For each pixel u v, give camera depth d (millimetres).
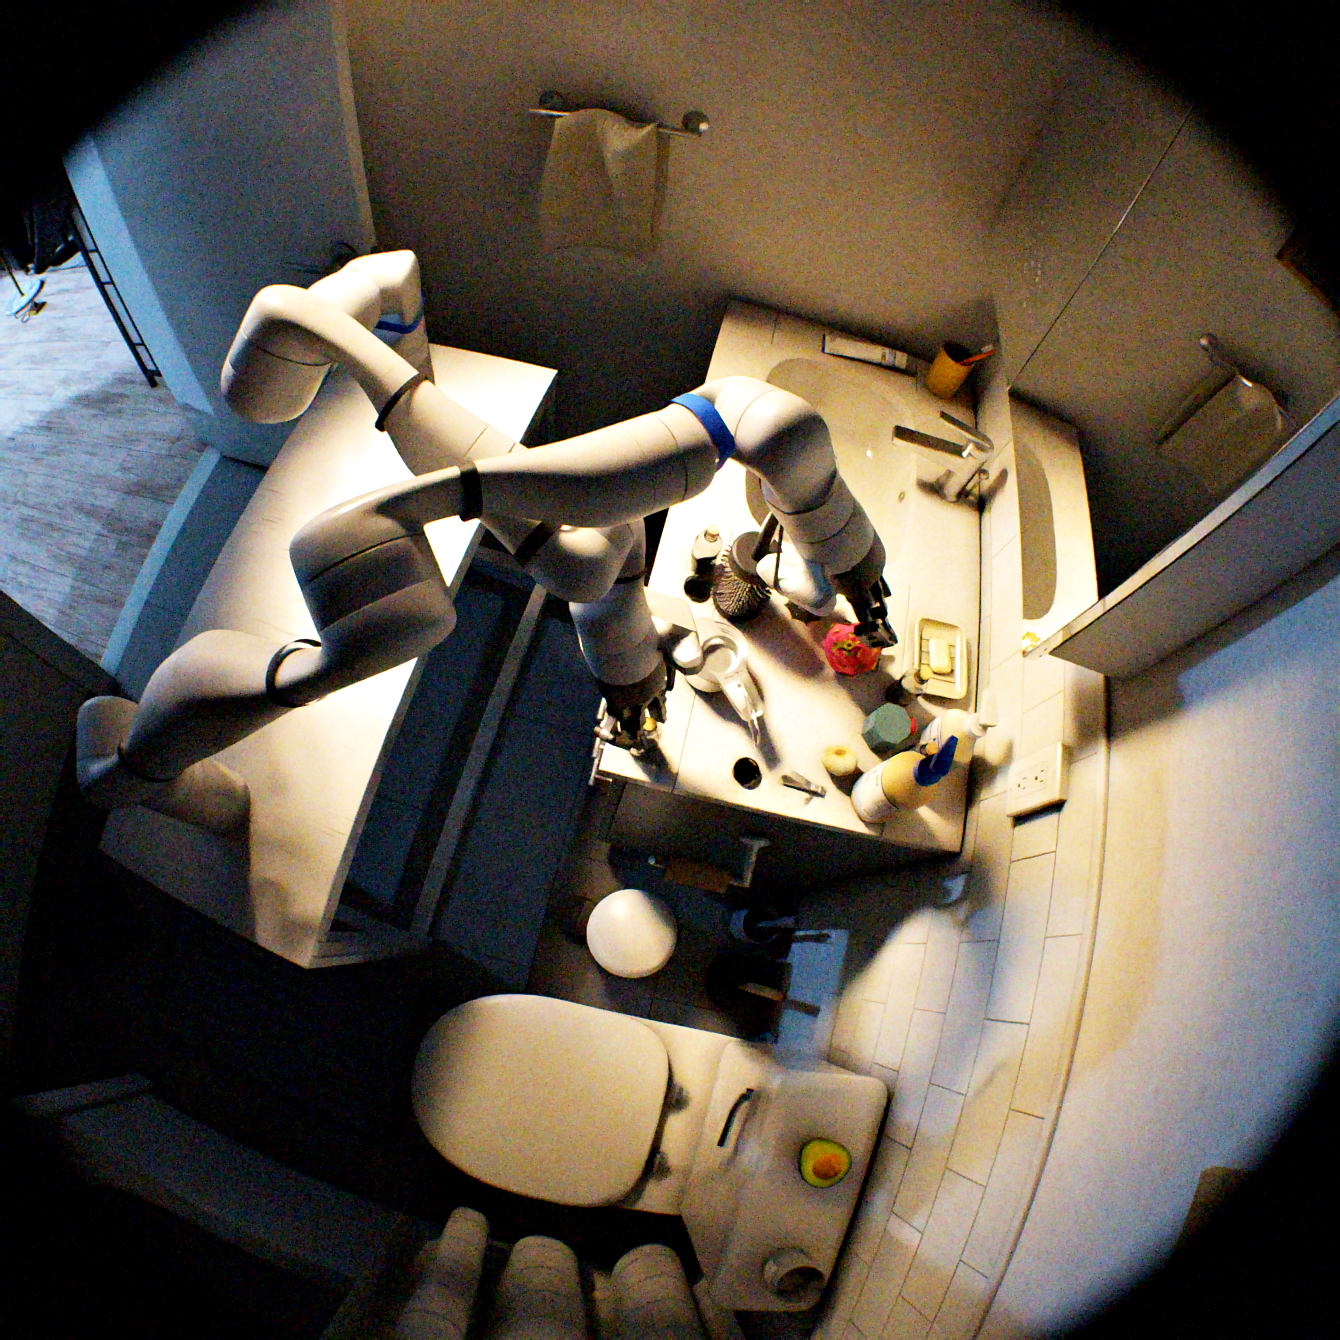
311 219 1012
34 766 1340
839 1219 757
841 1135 808
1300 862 342
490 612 1898
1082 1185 424
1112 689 679
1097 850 617
